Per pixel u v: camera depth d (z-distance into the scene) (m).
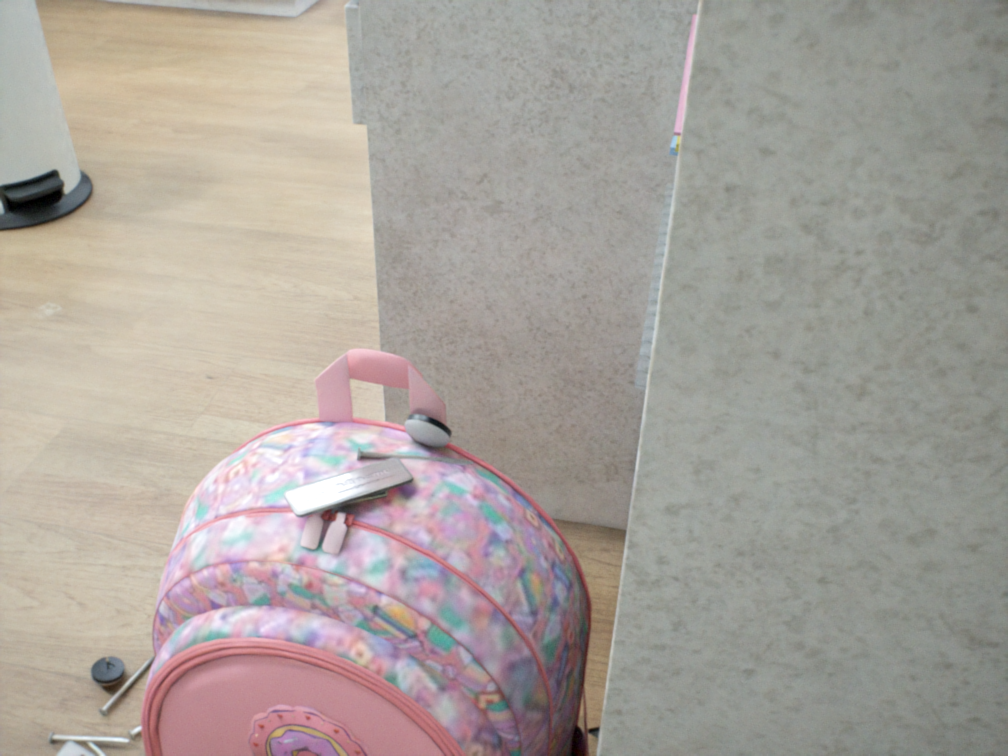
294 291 1.609
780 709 0.434
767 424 0.347
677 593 0.405
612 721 0.463
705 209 0.305
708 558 0.390
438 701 0.593
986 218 0.289
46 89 1.743
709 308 0.325
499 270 1.006
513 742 0.629
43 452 1.272
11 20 1.636
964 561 0.365
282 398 1.376
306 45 2.634
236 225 1.792
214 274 1.648
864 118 0.279
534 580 0.630
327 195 1.900
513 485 0.663
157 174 1.960
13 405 1.350
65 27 2.713
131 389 1.385
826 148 0.286
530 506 0.667
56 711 0.961
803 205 0.298
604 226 0.953
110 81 2.379
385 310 1.063
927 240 0.296
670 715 0.452
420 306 1.051
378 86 0.916
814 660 0.412
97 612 1.062
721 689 0.434
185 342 1.483
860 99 0.276
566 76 0.876
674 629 0.418
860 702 0.421
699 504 0.375
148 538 1.152
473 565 0.609
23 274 1.634
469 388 1.103
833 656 0.408
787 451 0.352
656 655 0.430
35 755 0.923
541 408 1.099
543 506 1.185
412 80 0.906
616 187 0.927
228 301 1.580
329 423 0.674
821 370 0.330
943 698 0.409
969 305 0.306
